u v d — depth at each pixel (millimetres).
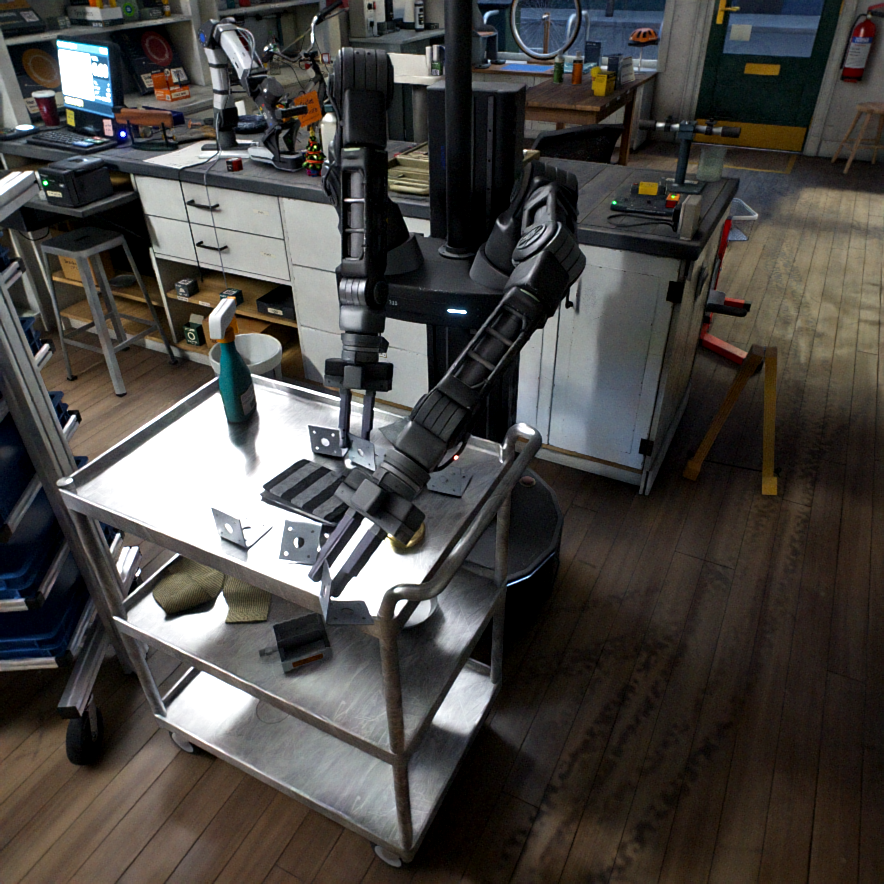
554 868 1459
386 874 1455
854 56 5308
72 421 1626
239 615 1401
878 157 5695
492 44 6501
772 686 1800
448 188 1484
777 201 4942
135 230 3704
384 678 1034
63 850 1503
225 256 2724
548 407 2390
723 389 2953
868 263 4020
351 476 954
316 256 2507
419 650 1332
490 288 1418
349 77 1117
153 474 1259
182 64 4243
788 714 1735
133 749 1687
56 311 2905
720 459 2567
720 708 1751
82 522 1241
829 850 1480
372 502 904
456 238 1535
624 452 2341
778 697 1774
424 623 1384
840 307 3566
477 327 1442
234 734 1548
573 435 2399
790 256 4122
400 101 5931
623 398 2235
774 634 1931
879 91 5484
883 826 1517
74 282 3269
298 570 1064
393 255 1468
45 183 2582
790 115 5841
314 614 1375
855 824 1521
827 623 1959
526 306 1012
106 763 1659
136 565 1956
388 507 917
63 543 1562
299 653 1331
